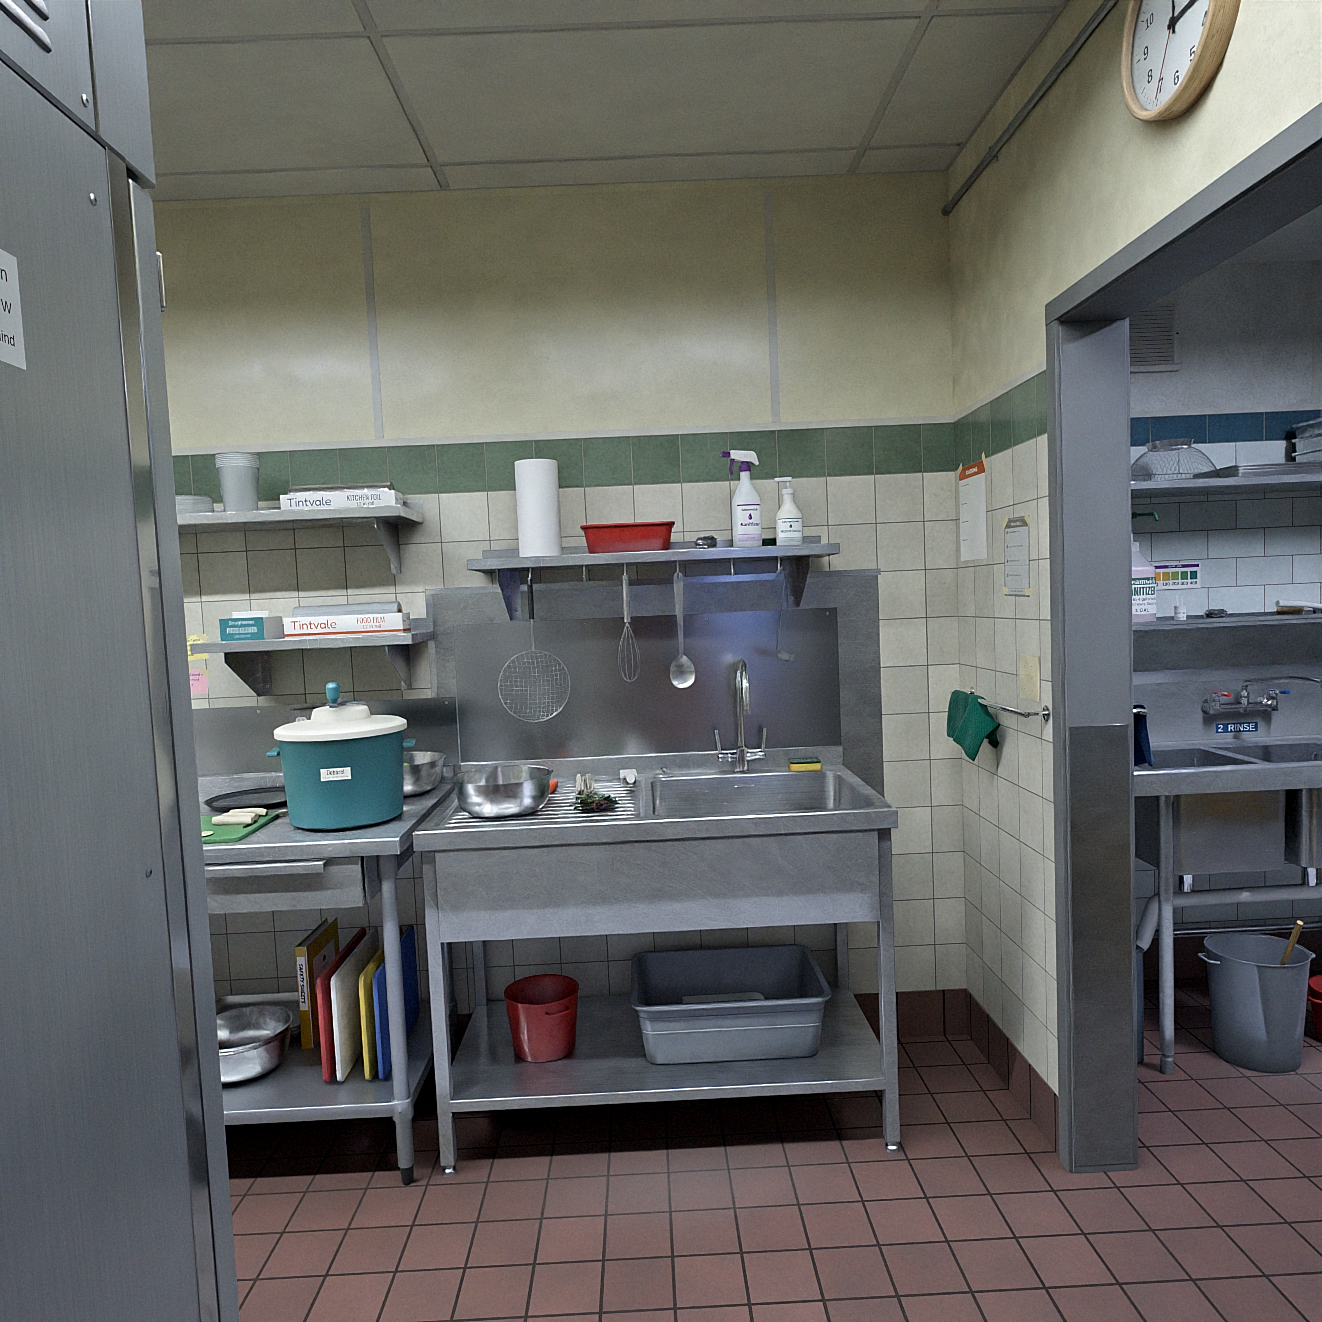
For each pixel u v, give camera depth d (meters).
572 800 2.612
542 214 2.832
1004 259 2.449
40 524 0.606
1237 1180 2.230
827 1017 2.742
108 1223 0.645
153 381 0.764
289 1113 2.330
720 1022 2.482
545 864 2.316
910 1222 2.134
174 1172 0.734
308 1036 2.648
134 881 0.697
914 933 2.999
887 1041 2.378
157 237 2.817
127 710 0.698
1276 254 3.124
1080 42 1.966
